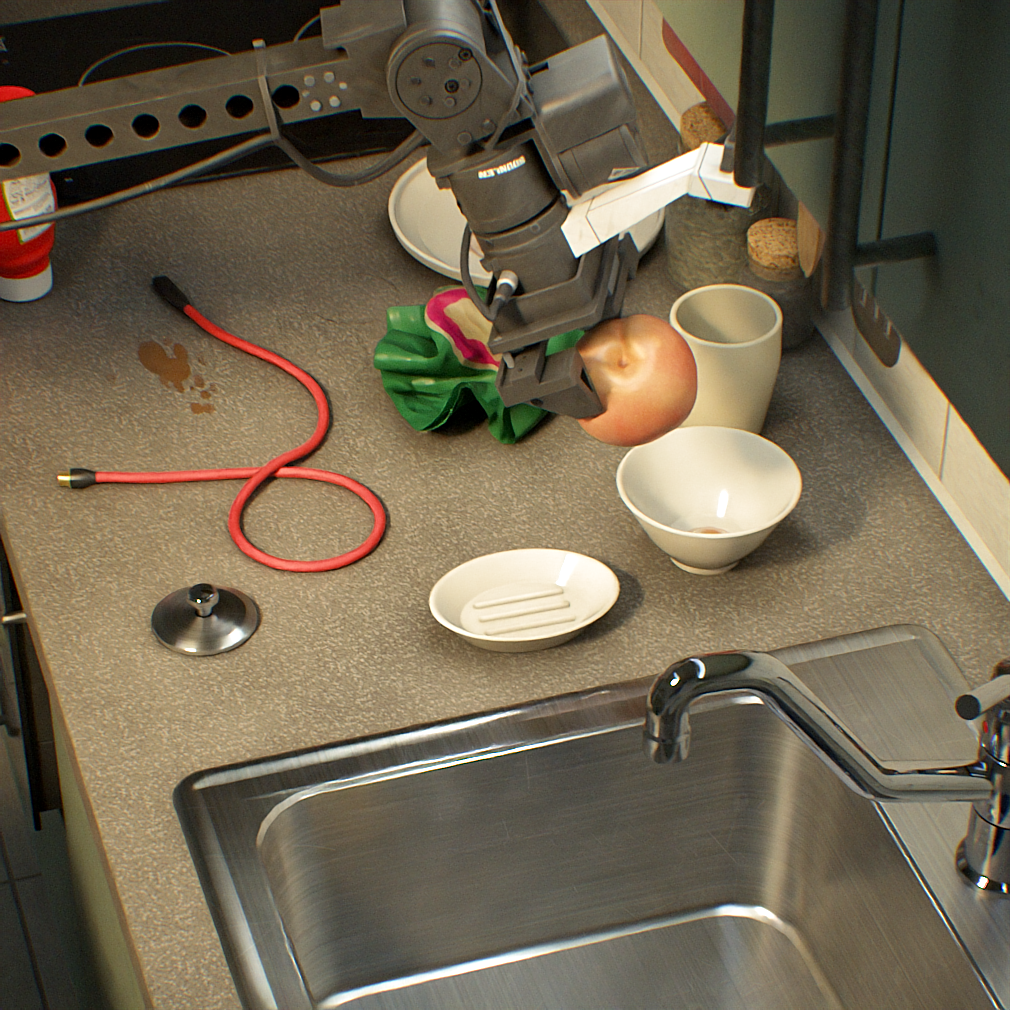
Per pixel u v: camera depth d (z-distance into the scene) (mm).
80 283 2227
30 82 2444
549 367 1749
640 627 1916
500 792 1843
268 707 1860
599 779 1861
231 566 1968
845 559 1967
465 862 1868
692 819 1904
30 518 2009
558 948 1926
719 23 1326
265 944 1701
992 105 1070
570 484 2032
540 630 1905
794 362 2140
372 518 2006
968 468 1971
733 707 1860
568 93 1682
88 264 2247
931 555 1970
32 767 2449
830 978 1893
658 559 1969
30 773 2452
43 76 2452
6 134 1679
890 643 1898
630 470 1953
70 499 2025
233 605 1924
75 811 2374
